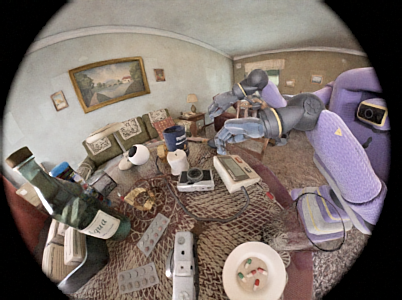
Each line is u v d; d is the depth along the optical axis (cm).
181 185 23.0
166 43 114.9
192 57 163.2
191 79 189.2
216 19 78.4
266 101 25.4
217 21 83.1
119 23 48.6
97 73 73.1
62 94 48.8
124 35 68.0
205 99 245.2
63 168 9.5
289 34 69.8
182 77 172.5
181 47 136.3
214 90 255.3
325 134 6.4
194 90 208.3
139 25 67.0
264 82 18.4
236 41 143.0
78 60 46.0
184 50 143.6
